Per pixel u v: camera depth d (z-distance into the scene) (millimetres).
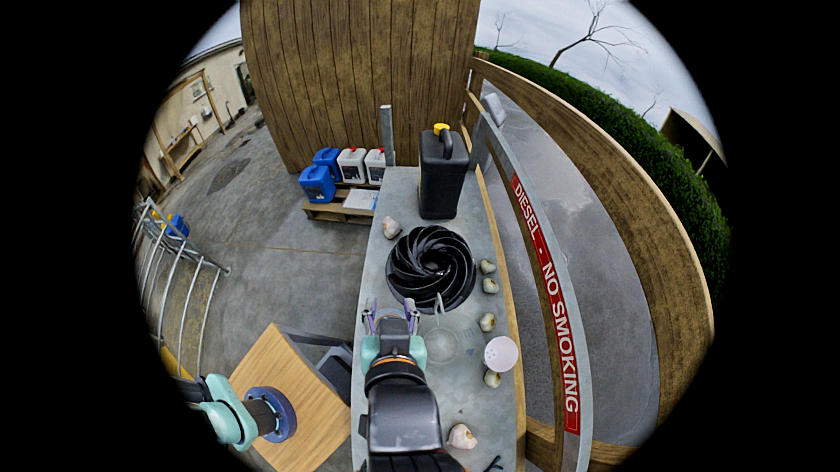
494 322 420
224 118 3270
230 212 1449
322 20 672
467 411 309
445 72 1142
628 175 177
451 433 258
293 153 1629
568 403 152
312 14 602
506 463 210
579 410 128
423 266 449
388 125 623
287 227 1418
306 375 338
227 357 682
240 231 1329
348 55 961
